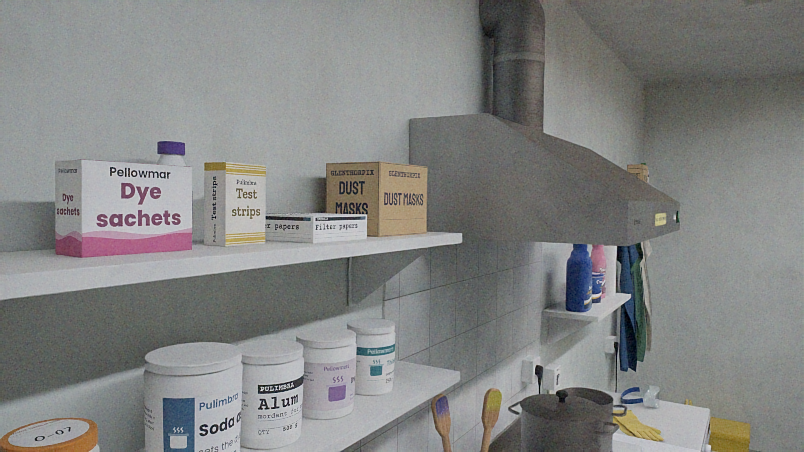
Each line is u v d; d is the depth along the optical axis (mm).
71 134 707
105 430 755
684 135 4140
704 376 4103
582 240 1183
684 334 4164
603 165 1666
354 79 1198
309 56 1076
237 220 772
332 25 1131
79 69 713
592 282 2446
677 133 4163
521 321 2081
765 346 3910
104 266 527
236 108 929
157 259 588
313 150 1093
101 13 735
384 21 1287
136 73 778
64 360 707
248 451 791
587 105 2834
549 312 2284
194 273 612
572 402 1552
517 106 1659
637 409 2485
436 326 1521
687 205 4138
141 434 799
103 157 742
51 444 545
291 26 1033
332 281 1153
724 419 3986
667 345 4223
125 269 545
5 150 645
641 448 1796
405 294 1381
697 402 4129
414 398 1022
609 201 1155
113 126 753
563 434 1453
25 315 668
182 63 840
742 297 3974
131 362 784
